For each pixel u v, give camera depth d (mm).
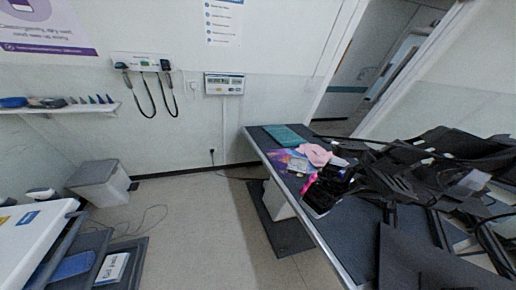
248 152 1722
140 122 1148
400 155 246
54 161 1099
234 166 1843
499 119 1183
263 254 1083
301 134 1229
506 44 1117
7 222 471
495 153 183
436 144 219
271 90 1230
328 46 1092
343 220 595
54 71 820
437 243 532
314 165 874
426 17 2354
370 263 474
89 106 891
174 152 1446
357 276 443
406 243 505
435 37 1317
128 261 886
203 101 1153
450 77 1381
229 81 1043
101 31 758
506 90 1141
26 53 748
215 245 1111
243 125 1420
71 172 1225
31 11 661
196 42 885
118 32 775
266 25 910
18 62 763
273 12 874
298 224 1251
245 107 1284
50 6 664
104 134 1145
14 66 769
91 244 687
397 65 4710
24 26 685
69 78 857
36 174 971
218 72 1030
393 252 478
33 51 747
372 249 510
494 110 1198
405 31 2432
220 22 845
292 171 804
